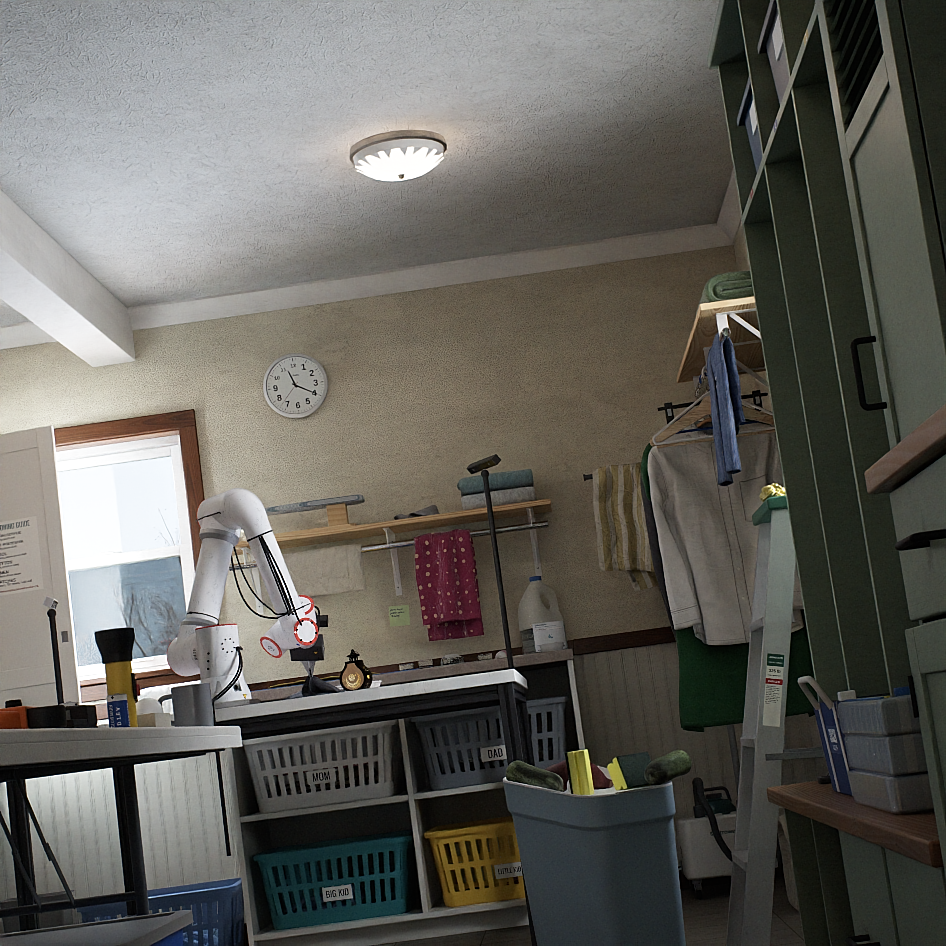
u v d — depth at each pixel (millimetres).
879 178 2537
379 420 6979
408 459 6953
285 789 6293
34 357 7081
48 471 6714
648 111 5552
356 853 6234
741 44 4062
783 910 5628
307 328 7041
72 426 7019
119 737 2800
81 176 5449
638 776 3926
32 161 5263
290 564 6690
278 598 5200
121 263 6420
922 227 2294
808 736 6739
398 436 6967
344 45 4711
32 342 7079
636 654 6811
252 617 6903
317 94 5035
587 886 3812
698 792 6226
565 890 3886
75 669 6606
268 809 6295
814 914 3908
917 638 2126
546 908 3958
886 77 2379
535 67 5053
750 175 4131
